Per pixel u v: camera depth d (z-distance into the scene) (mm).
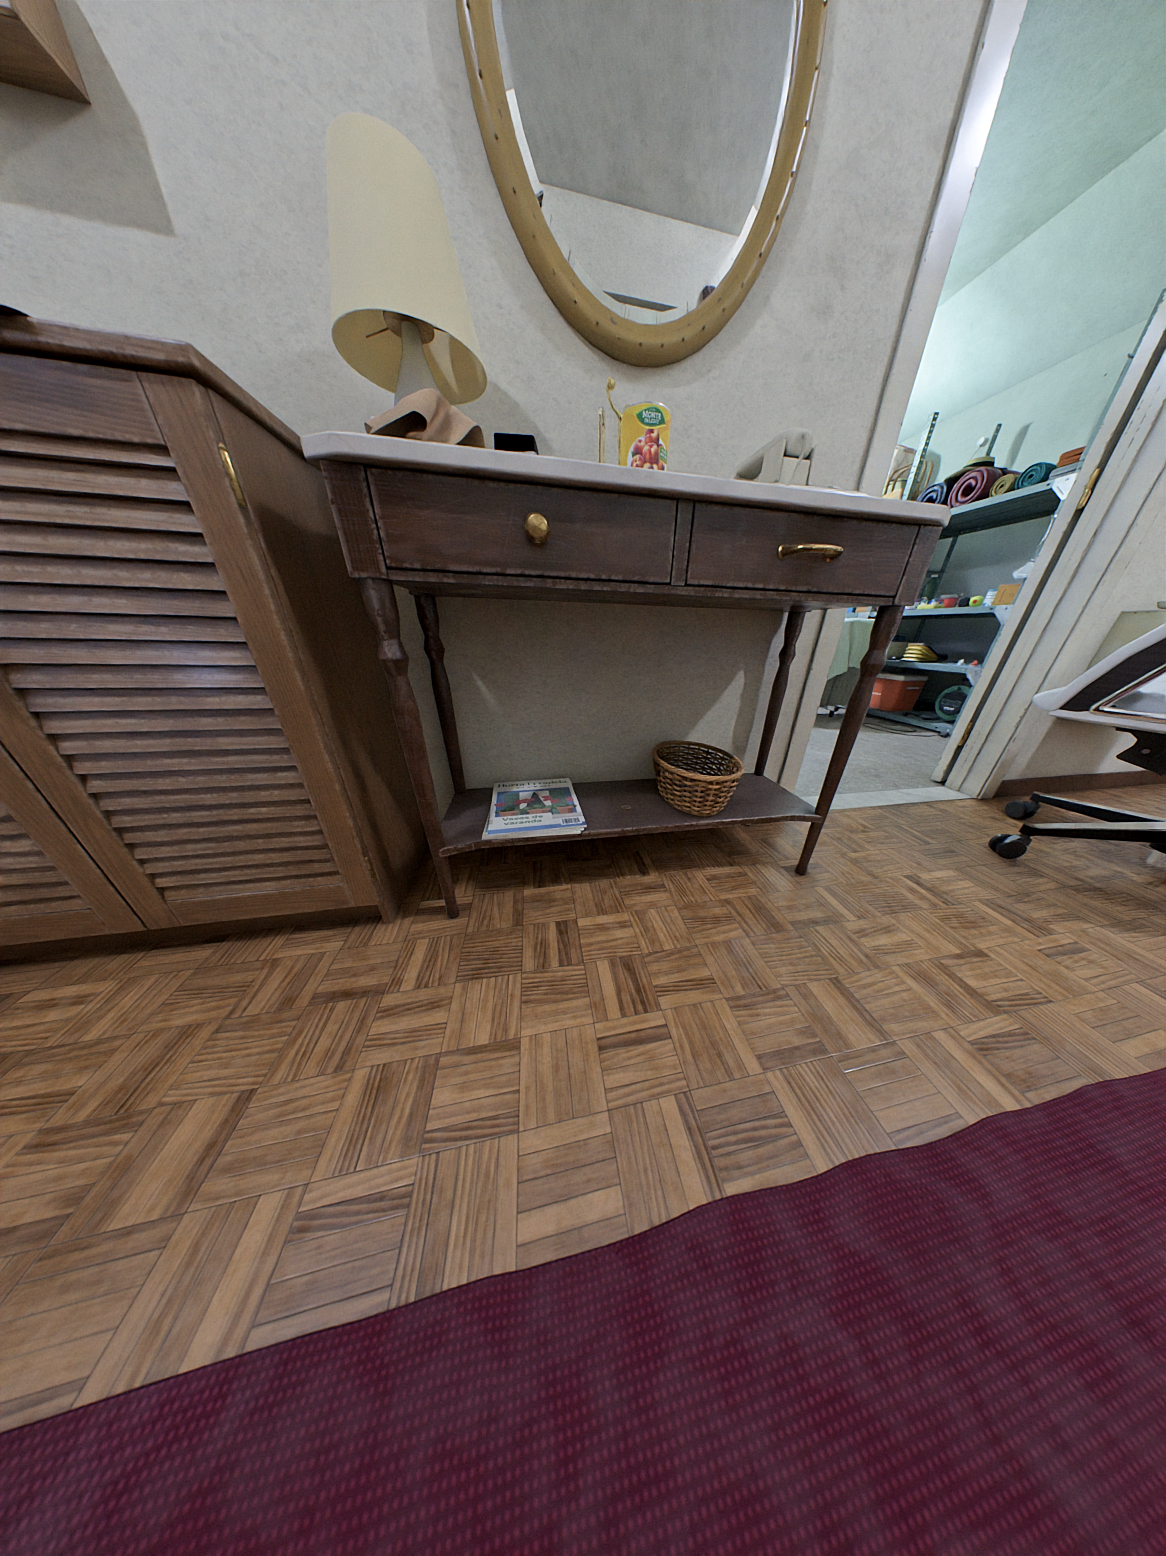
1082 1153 442
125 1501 255
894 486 2846
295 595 515
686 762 1035
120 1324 322
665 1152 438
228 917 659
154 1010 581
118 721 499
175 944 700
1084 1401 298
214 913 650
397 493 447
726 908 832
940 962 708
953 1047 560
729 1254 363
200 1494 258
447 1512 254
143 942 699
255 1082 494
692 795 816
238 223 526
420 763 612
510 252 589
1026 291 2161
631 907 827
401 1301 337
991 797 1454
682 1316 330
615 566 531
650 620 892
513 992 626
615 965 682
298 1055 526
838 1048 554
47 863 559
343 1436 277
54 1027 553
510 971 664
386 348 565
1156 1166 433
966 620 2847
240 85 480
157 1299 334
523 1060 528
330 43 479
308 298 569
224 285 547
